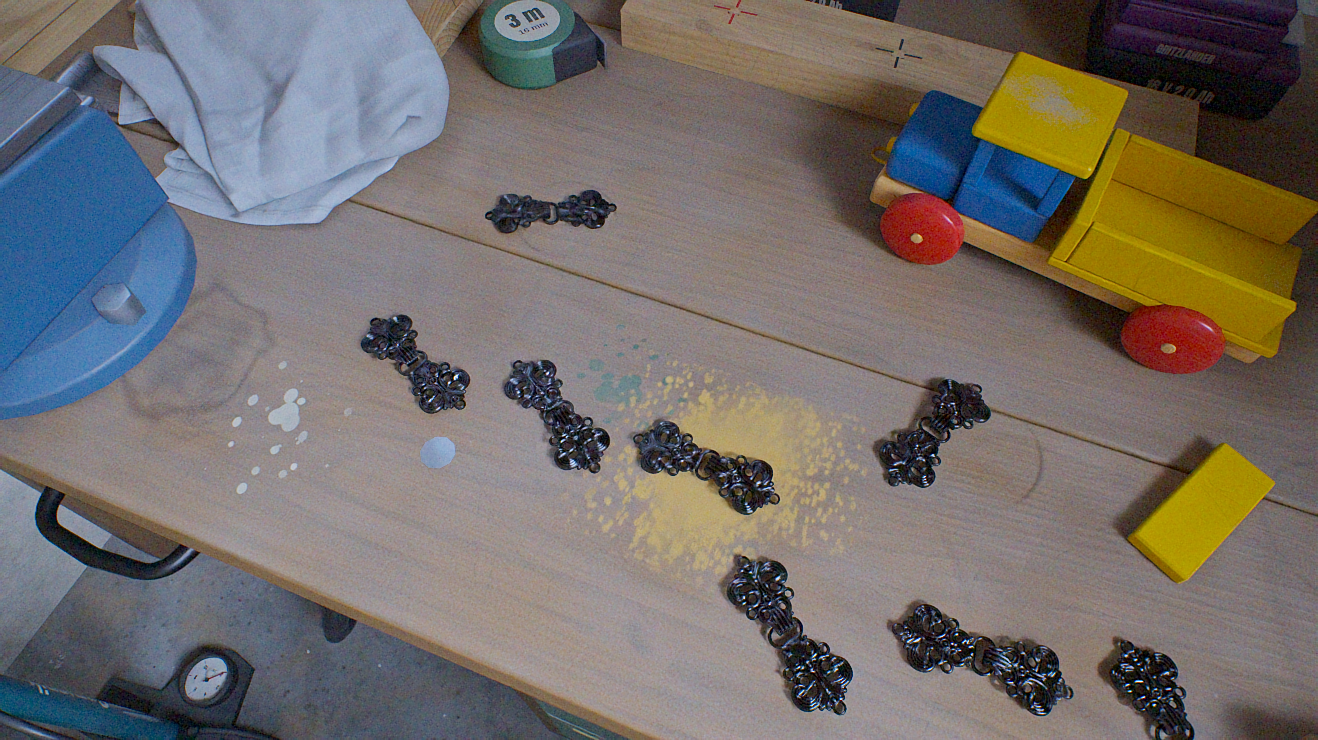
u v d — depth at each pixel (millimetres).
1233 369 423
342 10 481
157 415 401
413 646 1210
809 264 456
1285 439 402
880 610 355
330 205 464
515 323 432
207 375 414
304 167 469
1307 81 541
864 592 359
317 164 470
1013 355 426
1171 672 339
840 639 349
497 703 1170
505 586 359
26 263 380
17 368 391
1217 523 370
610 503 380
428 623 350
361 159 475
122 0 572
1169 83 515
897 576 363
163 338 424
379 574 361
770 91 530
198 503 378
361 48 486
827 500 382
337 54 481
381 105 473
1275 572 366
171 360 418
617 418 403
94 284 415
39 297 392
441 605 354
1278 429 405
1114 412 409
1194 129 475
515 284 446
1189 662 345
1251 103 508
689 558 367
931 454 390
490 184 485
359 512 376
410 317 434
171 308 424
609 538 371
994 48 555
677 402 408
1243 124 518
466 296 441
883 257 459
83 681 1179
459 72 537
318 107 478
